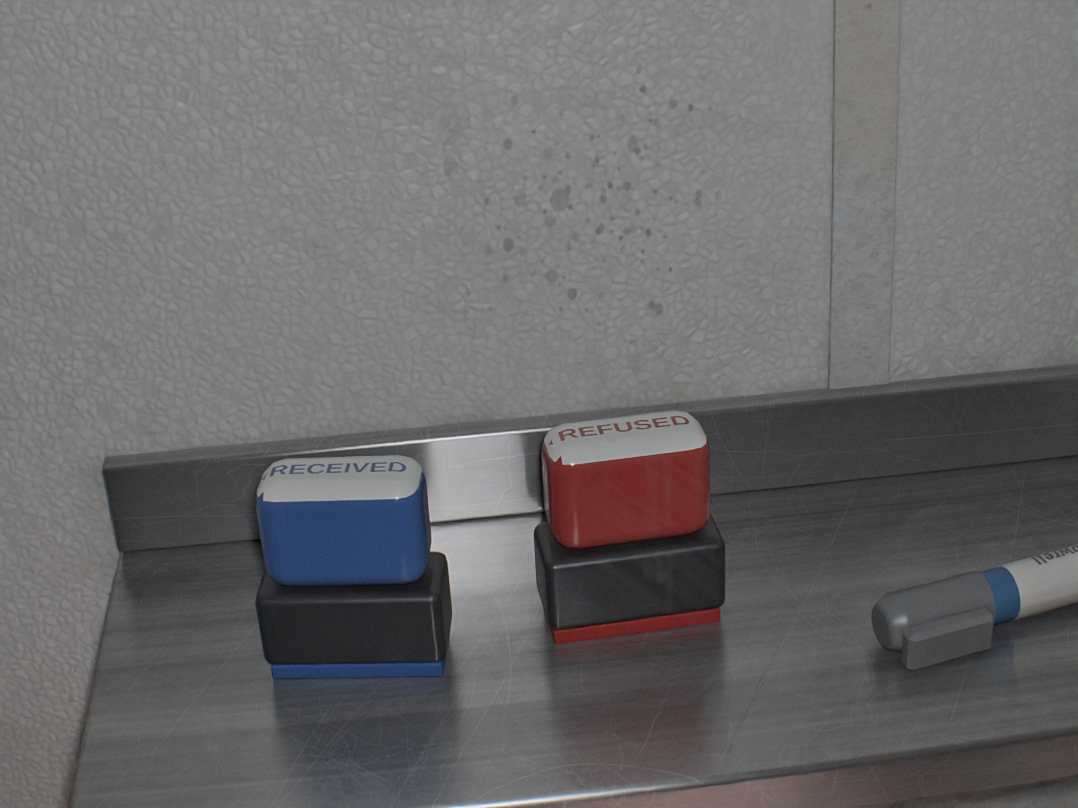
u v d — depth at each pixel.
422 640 0.585
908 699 0.568
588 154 0.639
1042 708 0.558
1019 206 0.668
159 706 0.585
